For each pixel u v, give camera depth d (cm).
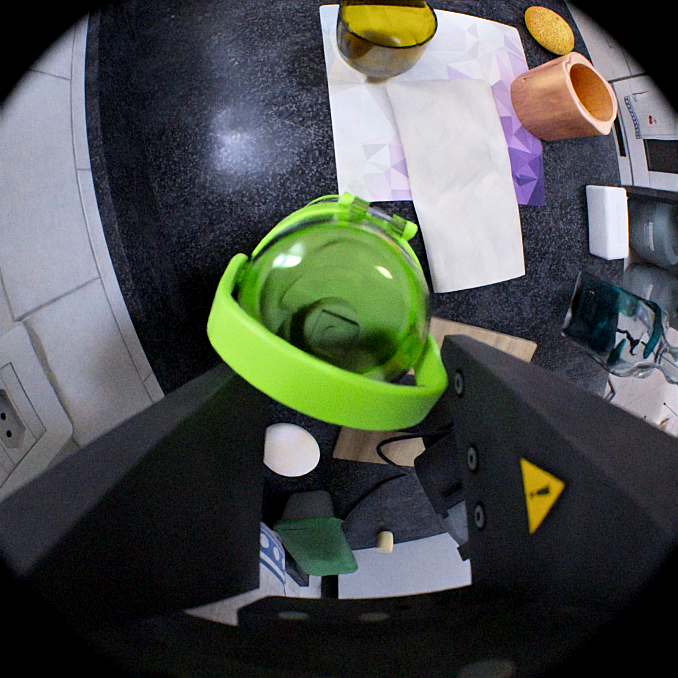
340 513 46.5
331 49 21.4
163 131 24.3
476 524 6.1
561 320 33.3
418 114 22.9
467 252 28.1
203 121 24.3
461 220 27.5
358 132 25.3
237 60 21.6
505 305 32.5
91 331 18.8
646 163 66.4
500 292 31.9
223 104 23.7
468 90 21.6
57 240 15.3
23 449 9.4
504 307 32.6
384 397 7.1
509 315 33.0
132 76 19.9
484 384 6.2
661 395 159.3
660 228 78.7
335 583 61.6
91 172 18.6
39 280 13.6
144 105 22.7
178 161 25.9
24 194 11.4
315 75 22.9
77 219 17.5
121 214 21.4
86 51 12.7
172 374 26.9
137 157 23.4
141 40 18.5
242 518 6.4
